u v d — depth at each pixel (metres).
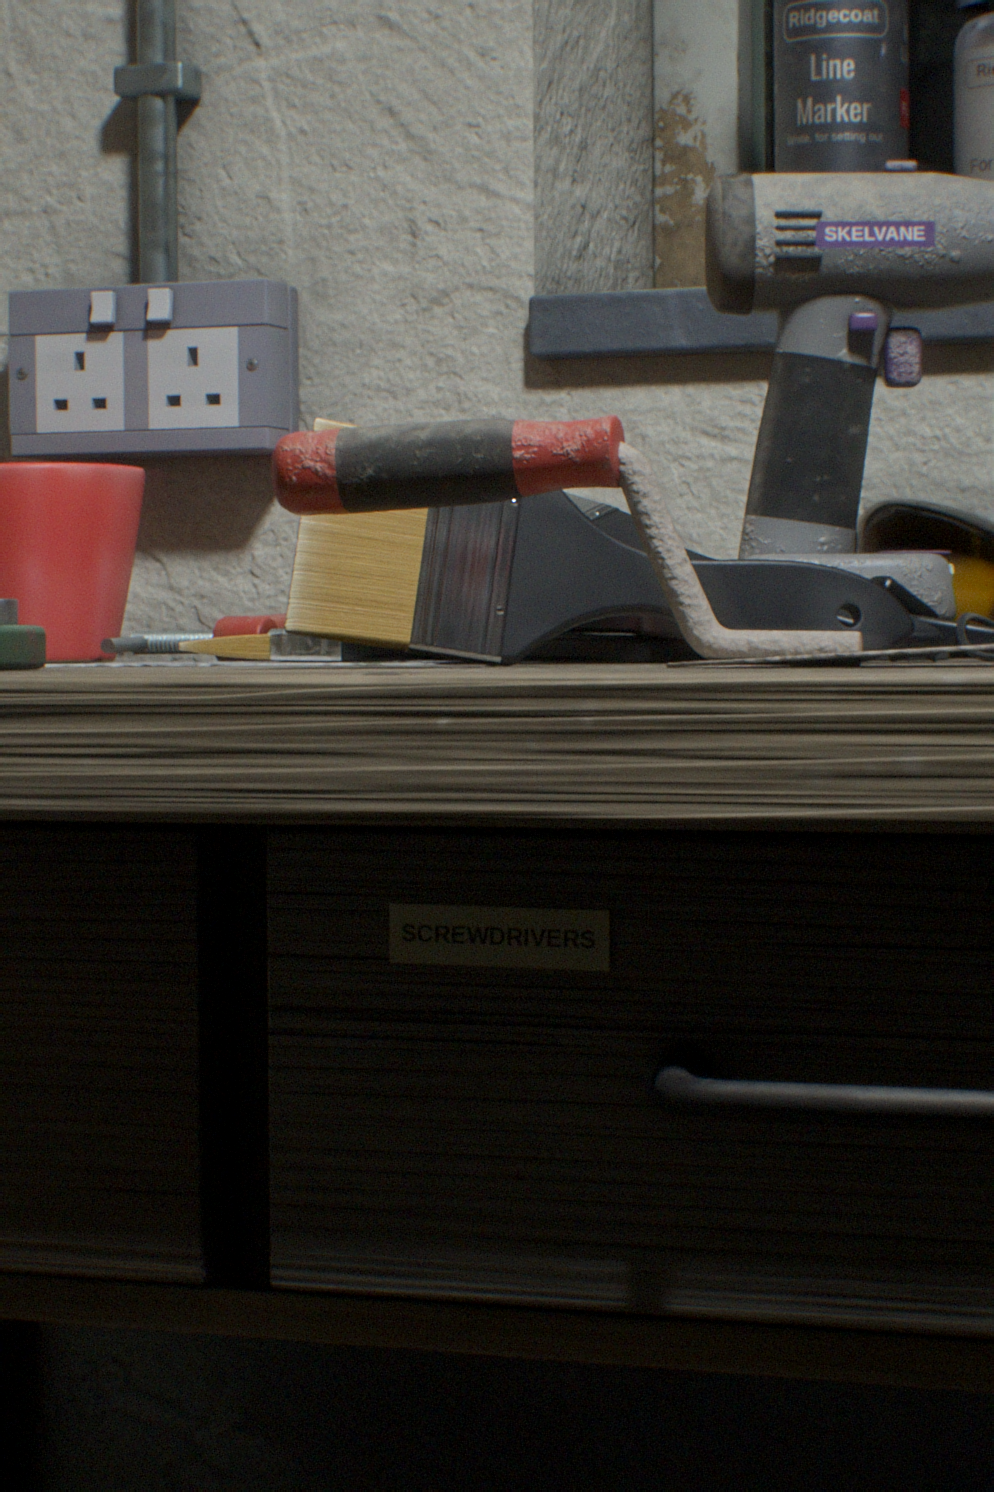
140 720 0.939
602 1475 1.583
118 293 1.602
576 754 0.892
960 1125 0.853
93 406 1.611
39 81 1.660
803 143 1.553
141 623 1.652
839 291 1.329
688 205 1.749
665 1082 0.892
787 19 1.559
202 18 1.627
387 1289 0.959
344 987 0.960
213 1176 0.986
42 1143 0.997
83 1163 0.992
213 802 0.931
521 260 1.573
